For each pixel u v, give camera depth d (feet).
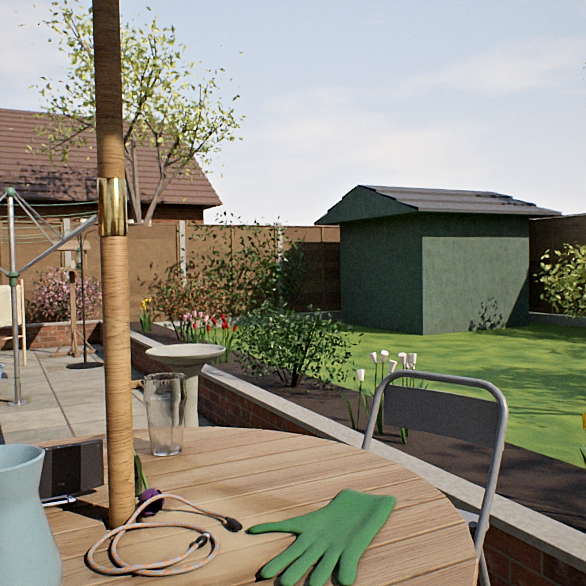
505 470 8.143
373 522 2.684
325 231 37.070
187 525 2.717
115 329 2.734
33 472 1.836
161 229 32.357
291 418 9.598
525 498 7.176
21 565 1.771
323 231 36.900
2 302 20.650
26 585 1.768
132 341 20.964
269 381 14.646
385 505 2.871
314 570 2.287
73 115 36.220
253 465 3.570
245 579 2.278
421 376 5.311
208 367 14.290
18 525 1.794
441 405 5.218
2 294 20.634
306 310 36.635
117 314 2.733
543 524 5.490
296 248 32.764
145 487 3.109
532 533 5.313
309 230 36.544
